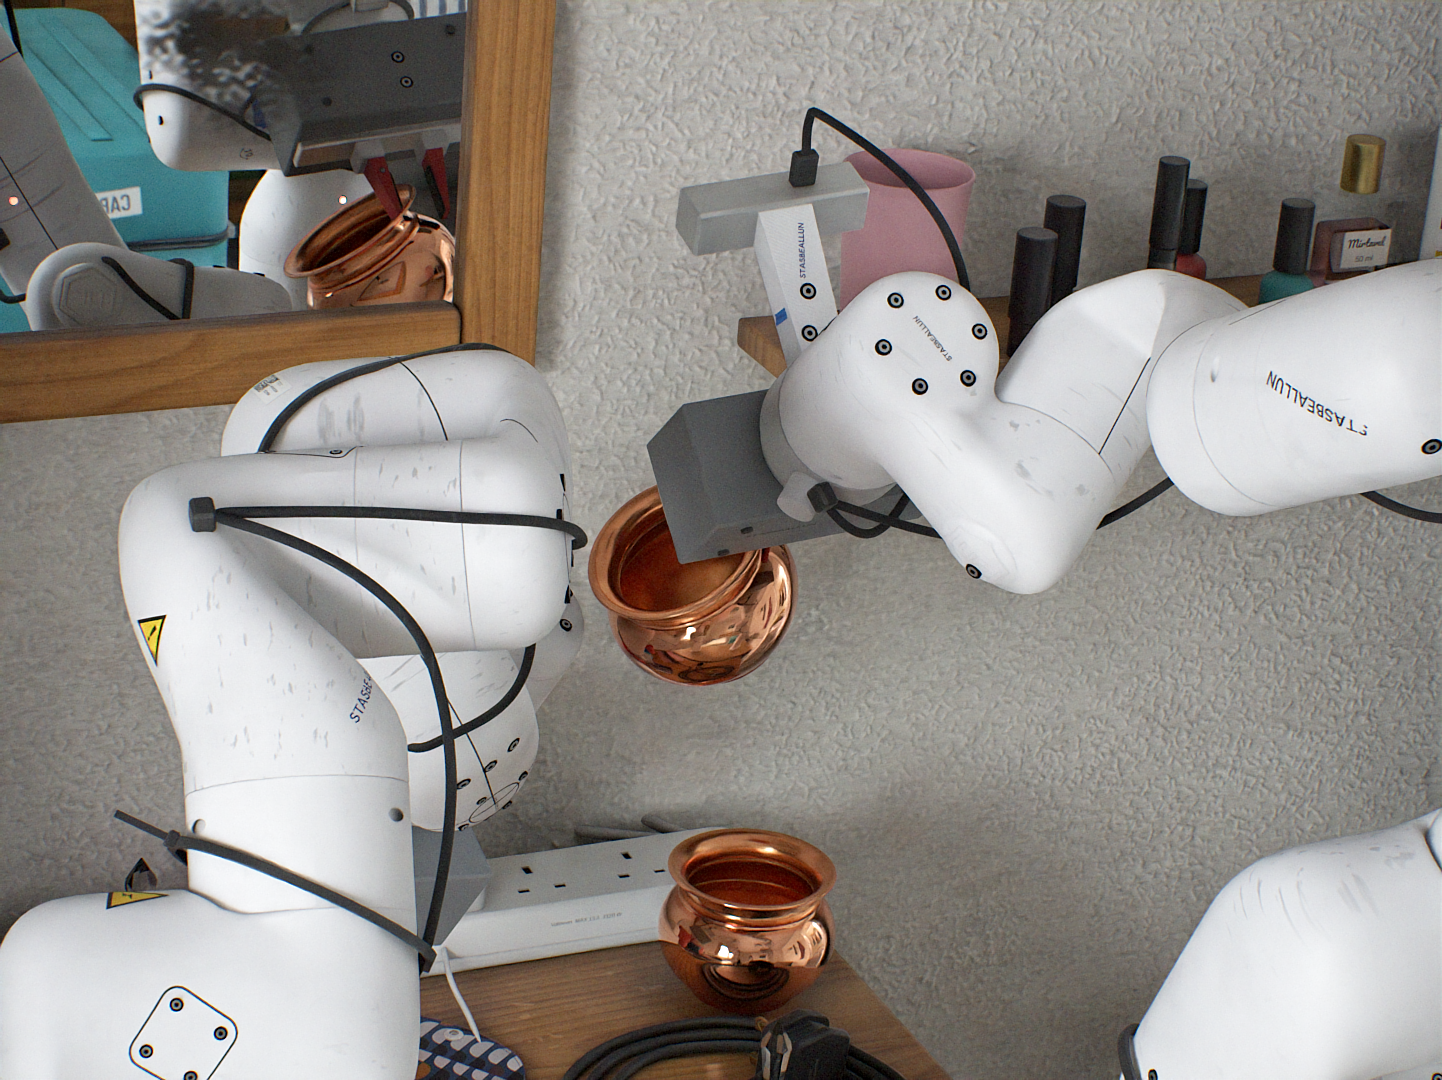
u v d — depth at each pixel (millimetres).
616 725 2286
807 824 2374
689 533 1860
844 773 2370
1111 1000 2535
